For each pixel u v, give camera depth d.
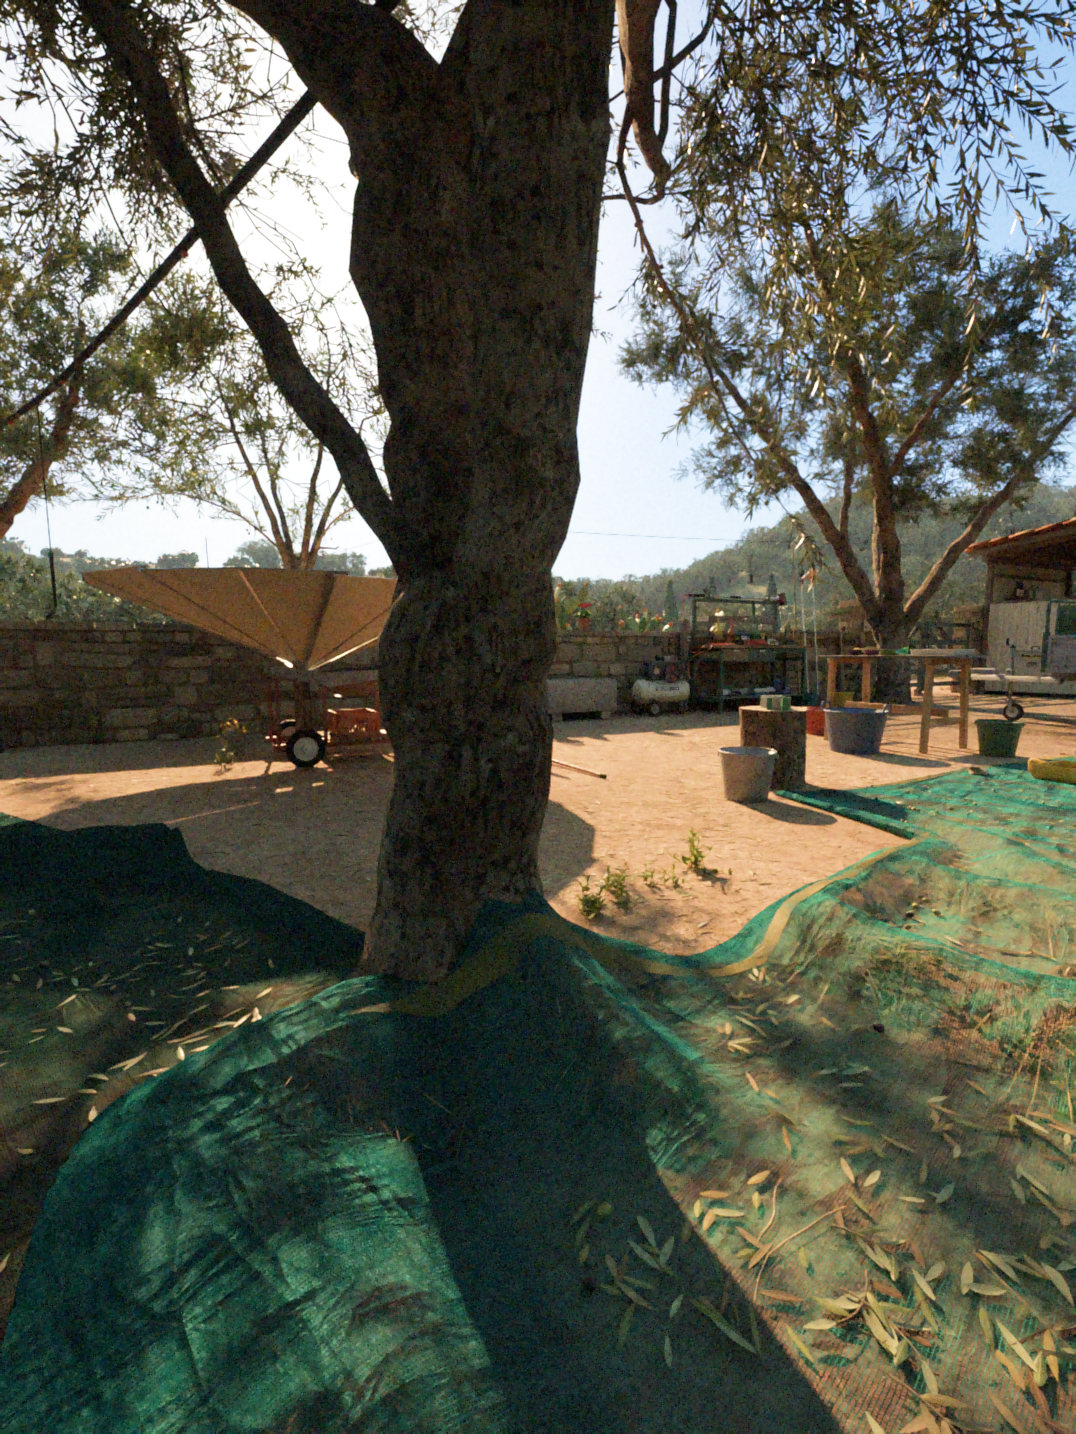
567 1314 0.758
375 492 1.284
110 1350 0.635
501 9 0.911
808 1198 0.919
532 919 1.297
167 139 1.172
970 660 5.076
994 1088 1.139
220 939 1.748
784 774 3.654
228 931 1.806
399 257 1.294
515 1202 0.900
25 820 3.014
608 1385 0.686
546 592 1.199
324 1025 1.070
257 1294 0.667
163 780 3.976
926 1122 1.066
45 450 5.568
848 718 4.859
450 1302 0.698
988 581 11.694
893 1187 0.930
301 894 2.084
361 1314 0.643
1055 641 6.284
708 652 8.395
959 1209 0.901
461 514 1.328
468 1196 0.922
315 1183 0.798
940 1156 0.987
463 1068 1.140
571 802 3.337
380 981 1.203
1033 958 1.621
